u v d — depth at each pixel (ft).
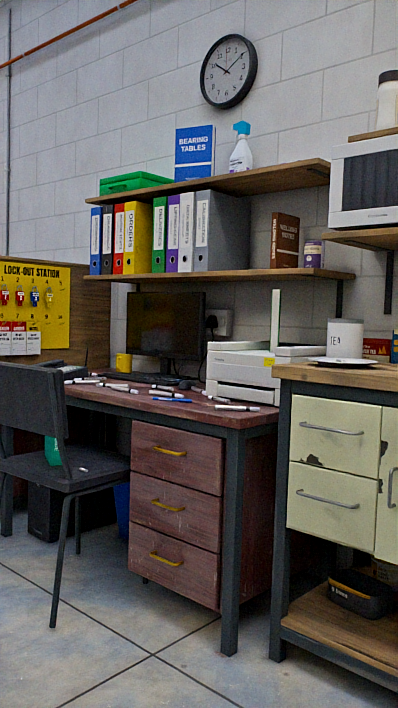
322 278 7.065
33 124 11.861
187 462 6.089
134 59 9.790
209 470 5.887
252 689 5.364
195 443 6.005
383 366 5.814
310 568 7.778
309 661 5.831
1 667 5.570
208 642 6.112
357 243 6.254
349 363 5.328
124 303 10.148
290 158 7.804
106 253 8.937
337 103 7.319
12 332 8.843
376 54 6.959
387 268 6.930
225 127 8.530
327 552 7.308
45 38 11.490
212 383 6.975
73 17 10.870
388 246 6.522
